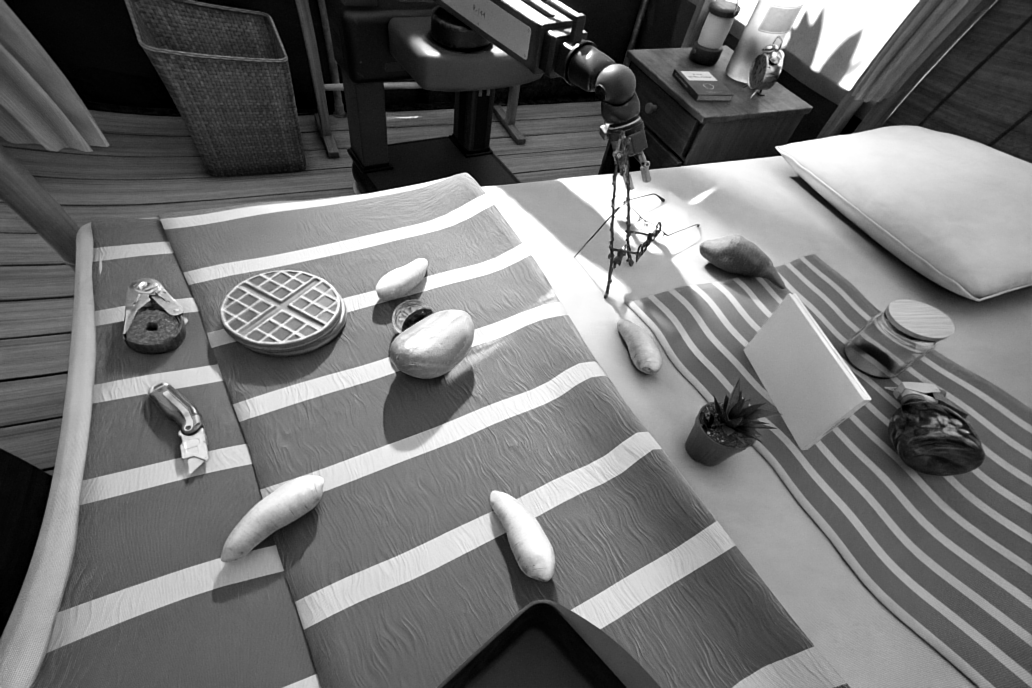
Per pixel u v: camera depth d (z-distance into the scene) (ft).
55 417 4.360
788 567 2.415
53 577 2.060
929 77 4.943
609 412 2.664
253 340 2.647
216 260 3.129
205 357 2.705
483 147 5.958
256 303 2.800
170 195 6.204
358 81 4.669
